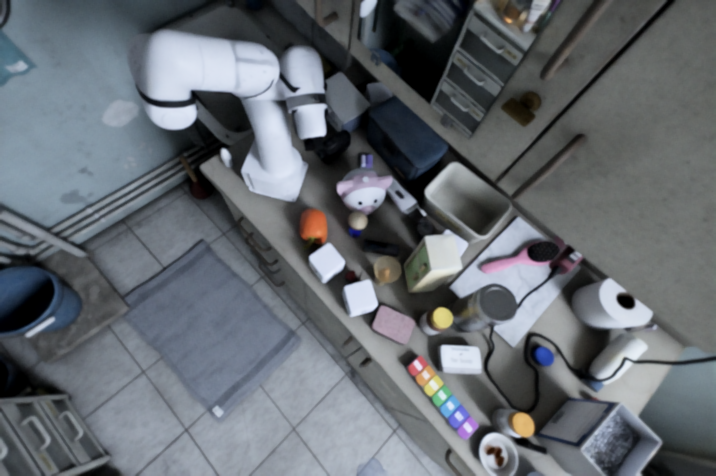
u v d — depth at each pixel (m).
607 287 0.905
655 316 0.973
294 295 1.548
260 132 0.795
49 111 1.273
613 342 0.918
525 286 0.984
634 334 0.973
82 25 1.162
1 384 1.578
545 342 0.944
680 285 0.427
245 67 0.633
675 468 1.386
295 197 1.016
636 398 0.918
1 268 1.619
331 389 1.673
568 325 0.965
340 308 0.924
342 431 1.618
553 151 0.428
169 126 0.668
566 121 0.395
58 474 1.237
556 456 0.832
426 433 1.151
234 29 1.412
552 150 0.428
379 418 1.649
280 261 1.194
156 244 1.833
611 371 0.876
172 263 1.798
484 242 1.027
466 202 1.062
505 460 0.839
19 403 1.340
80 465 1.345
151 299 1.731
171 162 1.766
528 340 0.935
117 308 1.676
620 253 0.453
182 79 0.596
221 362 1.662
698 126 0.323
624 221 0.422
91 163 1.517
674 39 0.300
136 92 1.423
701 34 0.289
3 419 1.224
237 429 1.587
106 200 1.672
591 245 0.475
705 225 0.368
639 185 0.385
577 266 1.018
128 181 1.711
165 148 1.714
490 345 0.927
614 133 0.370
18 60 1.032
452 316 0.874
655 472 1.448
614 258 0.464
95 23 1.180
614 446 0.775
